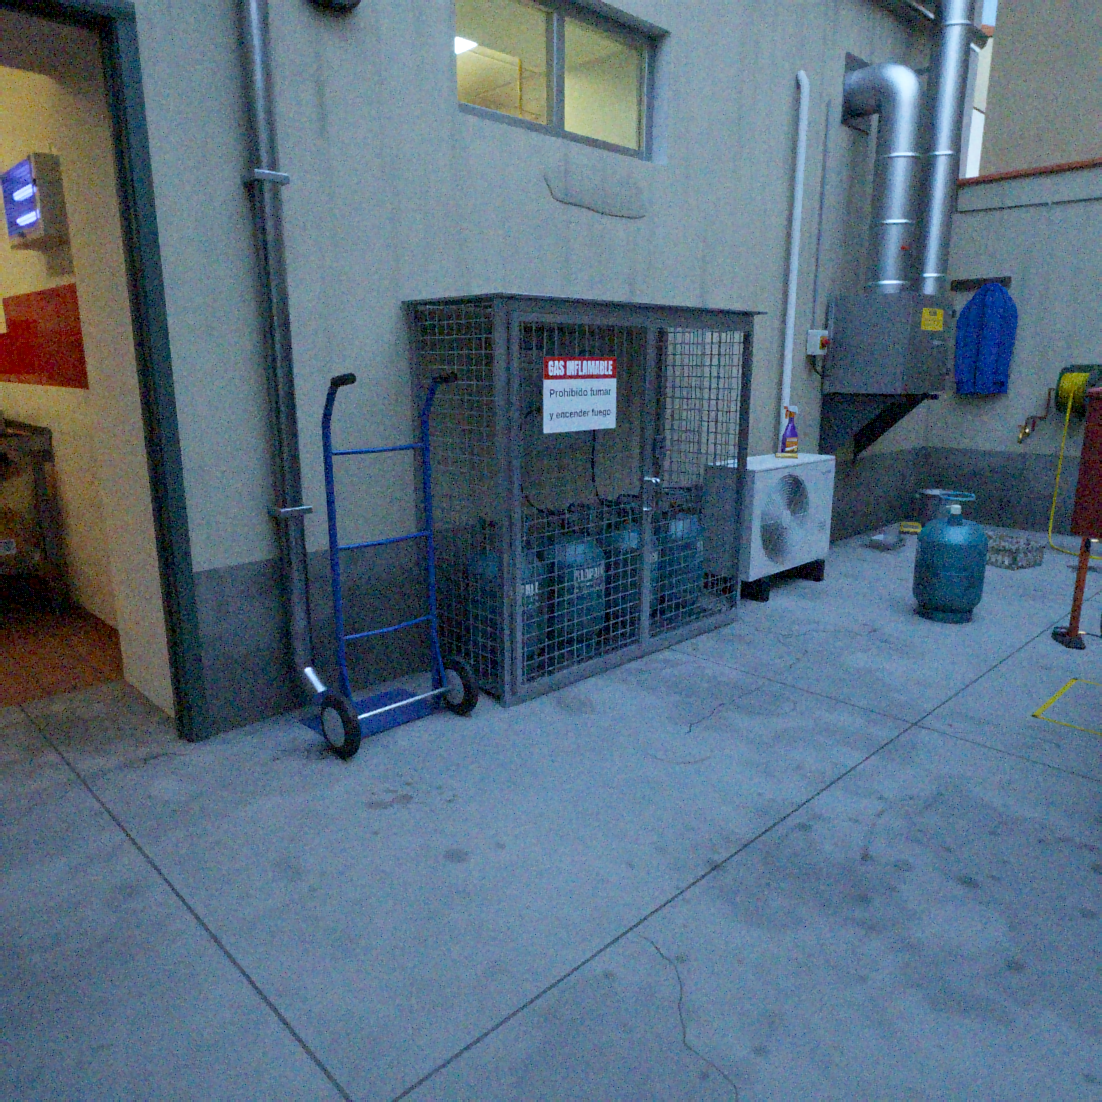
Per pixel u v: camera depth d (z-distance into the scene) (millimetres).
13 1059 1438
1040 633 3671
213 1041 1473
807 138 4519
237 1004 1557
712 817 2189
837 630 3706
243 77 2413
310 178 2600
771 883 1914
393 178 2802
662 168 3738
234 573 2626
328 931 1753
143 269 2295
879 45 4894
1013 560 4749
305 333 2669
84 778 2394
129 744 2601
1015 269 5694
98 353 2763
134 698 2954
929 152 5009
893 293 4639
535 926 1768
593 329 3591
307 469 2749
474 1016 1527
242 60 2404
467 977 1623
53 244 3190
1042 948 1708
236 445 2568
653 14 3544
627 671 3214
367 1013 1534
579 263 3470
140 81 2216
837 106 4680
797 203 4449
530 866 1977
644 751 2557
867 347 4791
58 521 3891
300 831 2124
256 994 1581
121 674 3183
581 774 2415
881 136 4644
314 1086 1382
